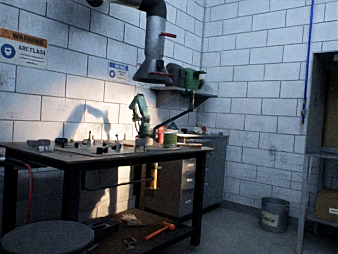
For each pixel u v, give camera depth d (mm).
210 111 3916
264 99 3475
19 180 2208
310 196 3152
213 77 3897
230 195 3720
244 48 3640
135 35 3033
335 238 2968
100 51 2703
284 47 3345
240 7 3680
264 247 2636
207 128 3940
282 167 3336
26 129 2222
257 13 3545
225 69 3792
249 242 2724
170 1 3430
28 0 2166
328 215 2514
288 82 3311
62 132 2460
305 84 3164
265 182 3451
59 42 2381
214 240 2716
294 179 3255
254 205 3527
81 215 2669
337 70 2915
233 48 3729
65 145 2005
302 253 2565
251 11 3592
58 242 1067
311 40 3173
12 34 2092
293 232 3056
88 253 1865
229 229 3018
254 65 3557
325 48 3089
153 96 3317
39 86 2277
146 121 2469
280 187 3345
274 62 3411
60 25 2377
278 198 3268
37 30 2234
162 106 3454
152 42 1904
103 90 2762
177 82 3209
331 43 3056
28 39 2182
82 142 2115
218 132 3588
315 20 3152
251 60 3581
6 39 2063
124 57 2937
